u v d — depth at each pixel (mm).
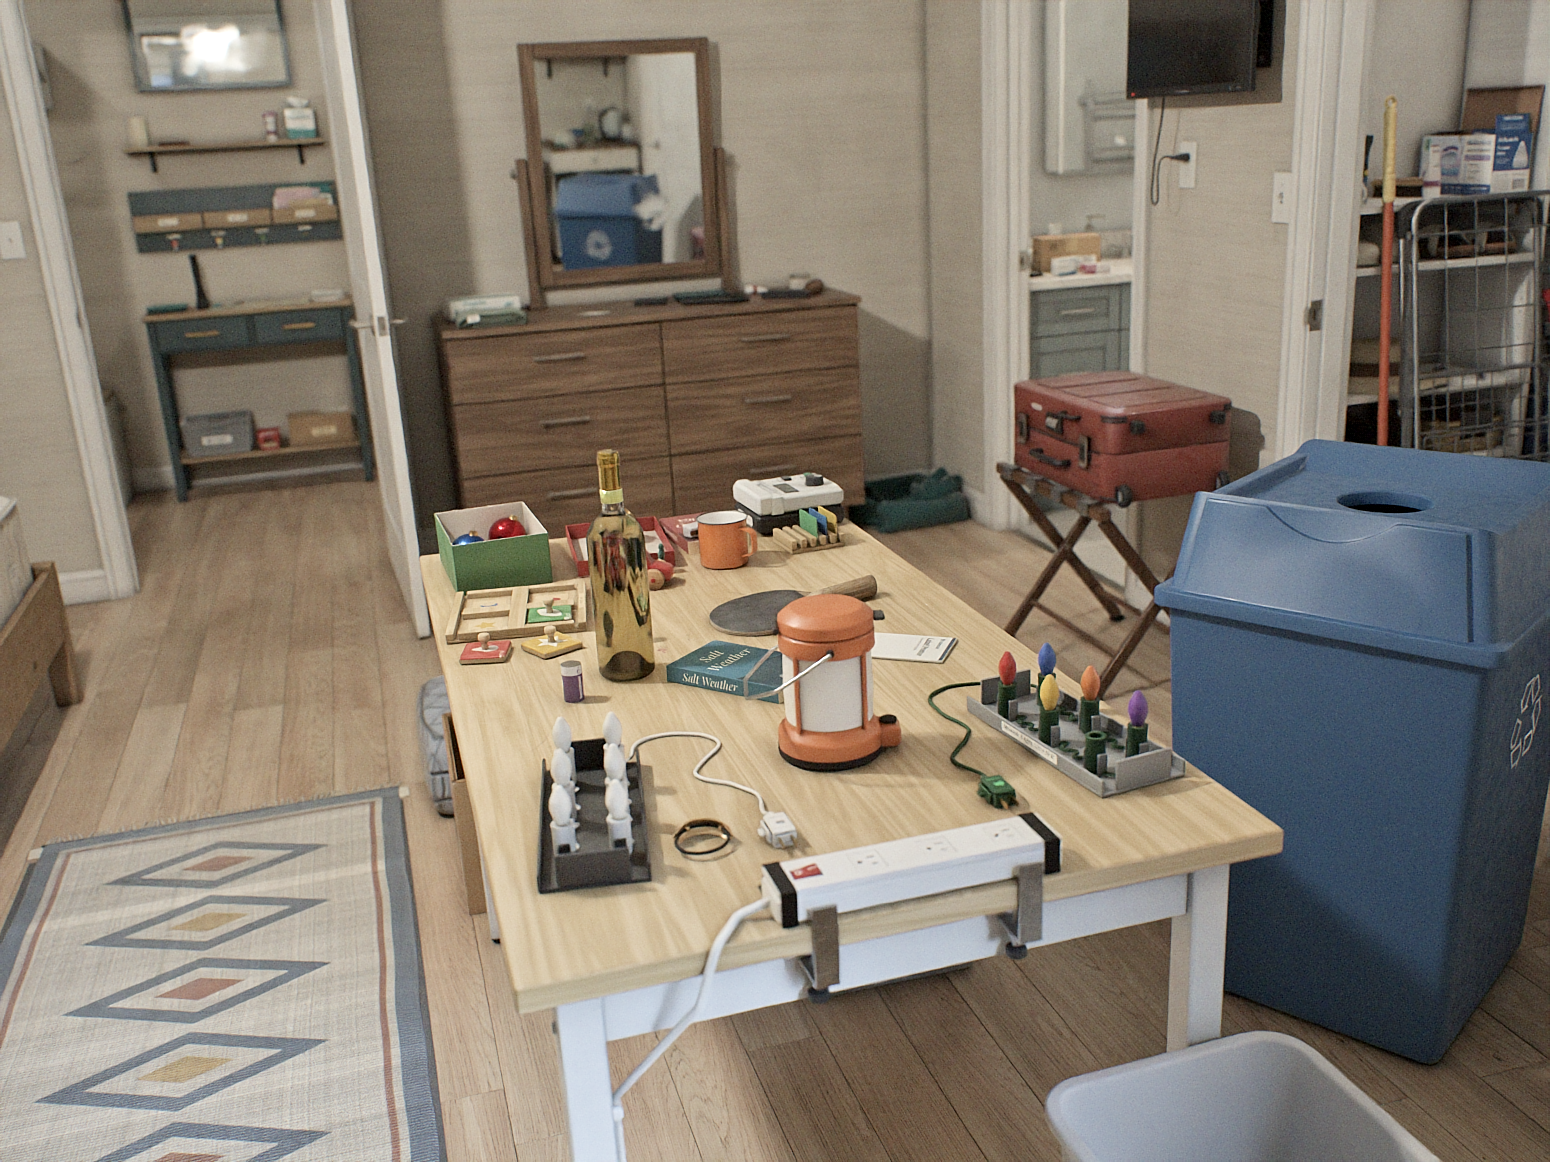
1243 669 2180
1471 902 2116
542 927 1287
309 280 6371
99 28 5866
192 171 6113
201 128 6077
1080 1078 1421
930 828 1429
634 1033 1294
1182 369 3821
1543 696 2204
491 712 1779
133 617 4663
